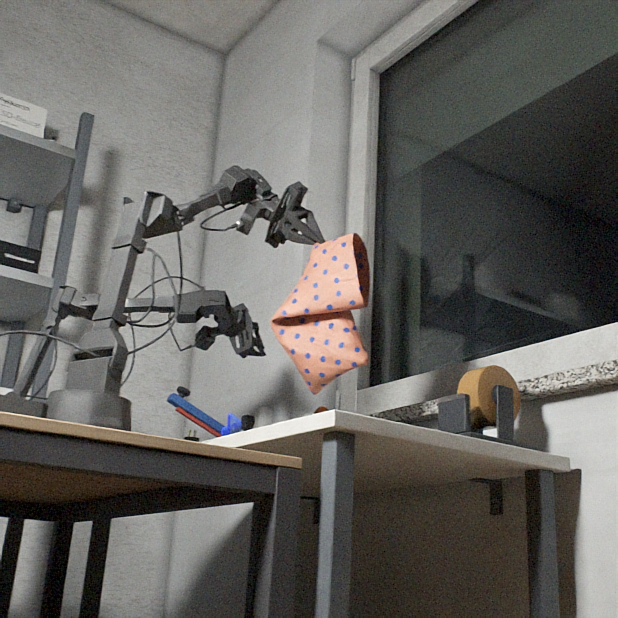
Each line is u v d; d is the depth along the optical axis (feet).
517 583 4.727
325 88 8.524
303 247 7.811
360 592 5.883
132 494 5.081
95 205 9.194
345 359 4.900
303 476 5.327
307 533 6.615
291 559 3.503
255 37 10.093
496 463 4.357
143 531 8.554
